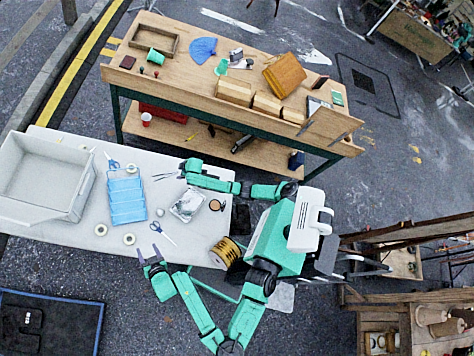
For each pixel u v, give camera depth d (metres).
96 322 1.531
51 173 1.231
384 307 1.826
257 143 2.363
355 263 2.449
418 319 1.557
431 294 1.494
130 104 2.105
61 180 1.236
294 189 1.047
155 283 0.818
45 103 2.064
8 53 1.658
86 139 1.366
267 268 0.880
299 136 1.728
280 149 2.426
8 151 1.065
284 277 1.147
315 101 1.924
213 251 1.258
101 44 2.516
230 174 1.582
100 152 1.366
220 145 2.219
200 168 1.129
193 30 1.843
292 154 2.408
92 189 1.278
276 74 1.747
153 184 1.397
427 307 1.646
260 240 0.982
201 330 0.785
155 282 0.825
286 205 0.984
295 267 0.895
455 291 1.348
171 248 1.298
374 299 1.923
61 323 1.458
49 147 1.145
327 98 2.041
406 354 1.537
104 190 1.297
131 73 1.383
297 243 0.739
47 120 2.005
